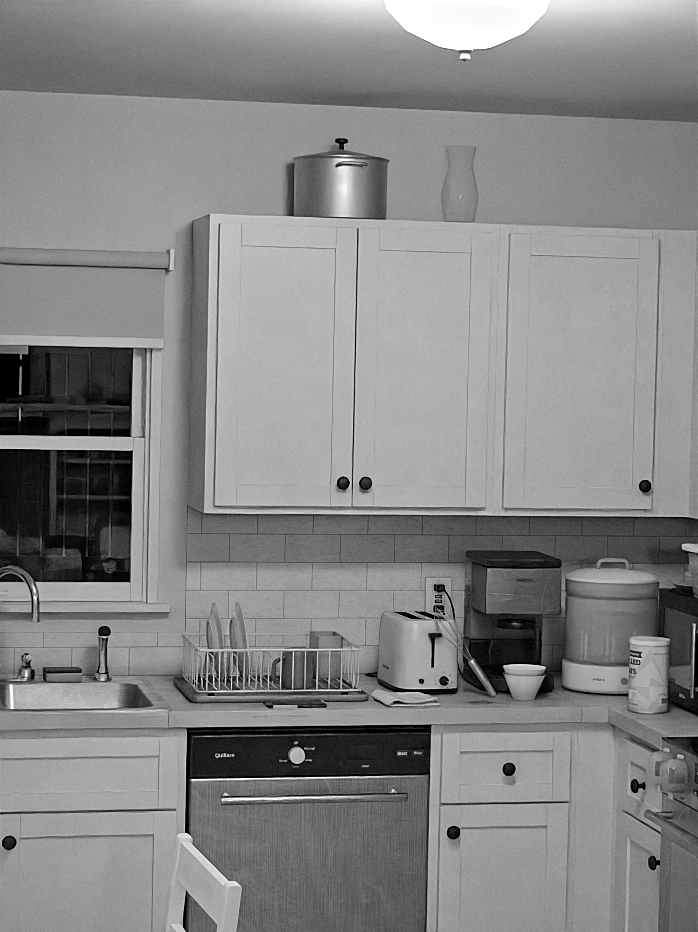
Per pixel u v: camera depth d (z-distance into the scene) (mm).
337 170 5803
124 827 5435
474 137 6165
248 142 6036
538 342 5903
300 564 6113
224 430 5733
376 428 5823
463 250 5841
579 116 6212
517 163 6194
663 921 5208
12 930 5390
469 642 6012
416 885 5594
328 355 5788
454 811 5606
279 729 5558
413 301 5828
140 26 4690
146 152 5980
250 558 6083
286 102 6030
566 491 5930
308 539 6114
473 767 5619
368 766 5550
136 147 5974
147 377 6028
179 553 6050
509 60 5091
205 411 5751
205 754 5463
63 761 5406
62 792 5401
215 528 6059
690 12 4341
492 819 5628
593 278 5926
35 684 5829
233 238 5714
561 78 5392
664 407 5997
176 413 6030
